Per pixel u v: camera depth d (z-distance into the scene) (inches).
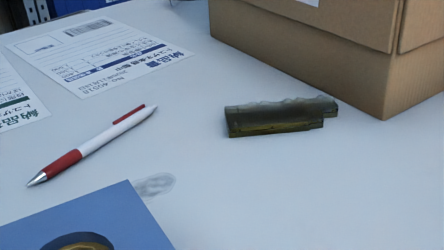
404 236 11.77
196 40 23.43
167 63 21.23
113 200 10.86
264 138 15.79
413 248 11.43
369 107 16.52
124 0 82.03
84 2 77.67
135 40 23.80
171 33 24.43
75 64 21.70
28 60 22.40
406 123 16.08
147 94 18.90
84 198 10.98
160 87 19.35
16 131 17.05
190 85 19.35
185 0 26.66
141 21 26.24
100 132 16.68
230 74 20.01
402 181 13.54
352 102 17.12
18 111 18.24
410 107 16.88
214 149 15.41
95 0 78.78
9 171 15.01
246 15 20.62
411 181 13.52
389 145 15.06
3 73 21.30
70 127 17.08
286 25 18.66
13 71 21.43
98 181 14.32
